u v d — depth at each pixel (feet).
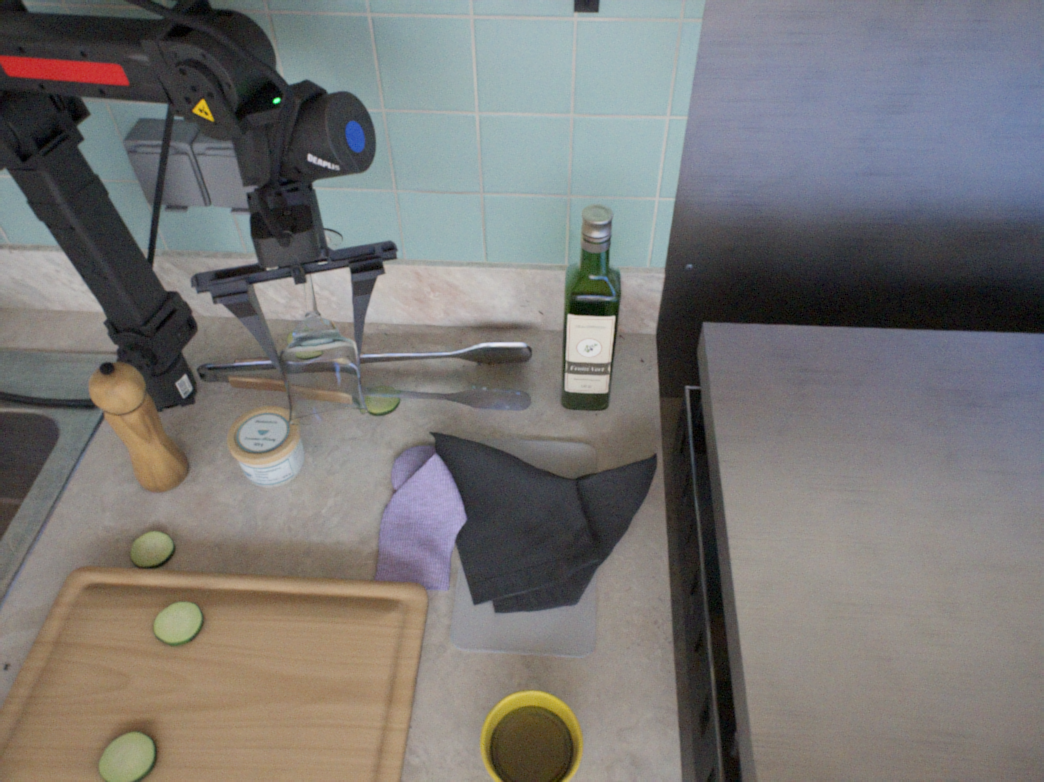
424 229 3.301
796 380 2.846
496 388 3.229
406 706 2.448
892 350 2.935
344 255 2.395
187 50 2.021
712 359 2.917
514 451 3.146
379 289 3.498
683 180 3.073
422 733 2.466
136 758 2.342
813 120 2.868
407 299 3.529
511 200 3.173
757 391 2.814
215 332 3.621
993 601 2.293
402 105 2.915
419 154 3.054
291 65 2.837
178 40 2.028
